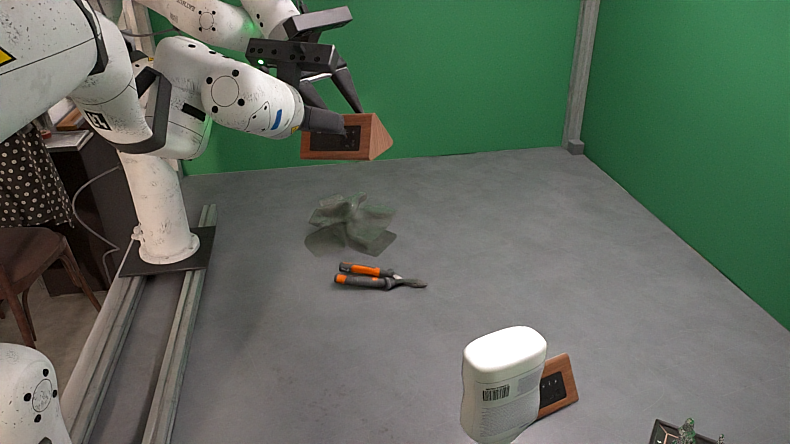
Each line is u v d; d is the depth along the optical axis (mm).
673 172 1366
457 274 1245
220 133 1666
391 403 932
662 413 906
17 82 389
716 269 1247
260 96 649
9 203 2180
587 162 1750
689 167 1307
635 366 996
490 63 1696
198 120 678
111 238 2652
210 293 1199
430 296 1178
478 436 689
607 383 963
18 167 2122
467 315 1124
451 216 1470
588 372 985
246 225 1445
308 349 1046
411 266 1275
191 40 674
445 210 1498
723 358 1010
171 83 659
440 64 1673
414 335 1075
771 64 1051
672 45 1325
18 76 388
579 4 1654
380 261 1294
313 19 941
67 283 2679
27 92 398
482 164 1749
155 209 1184
